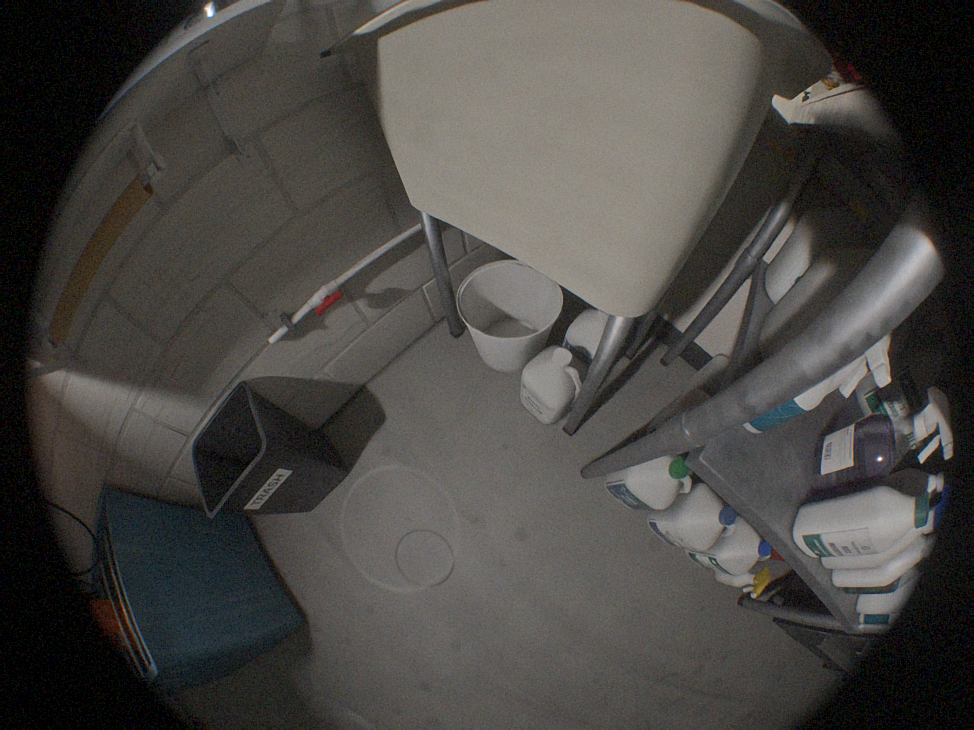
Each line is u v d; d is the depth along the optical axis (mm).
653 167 139
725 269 543
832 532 108
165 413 324
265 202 327
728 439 249
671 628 474
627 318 318
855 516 83
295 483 556
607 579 588
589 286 296
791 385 119
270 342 499
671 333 854
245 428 542
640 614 520
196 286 298
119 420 198
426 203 410
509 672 469
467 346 952
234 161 225
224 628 234
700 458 246
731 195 396
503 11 81
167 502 365
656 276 233
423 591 603
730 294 503
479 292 826
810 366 99
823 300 161
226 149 197
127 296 163
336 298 535
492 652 507
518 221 297
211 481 410
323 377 732
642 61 76
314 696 351
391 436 820
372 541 671
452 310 829
